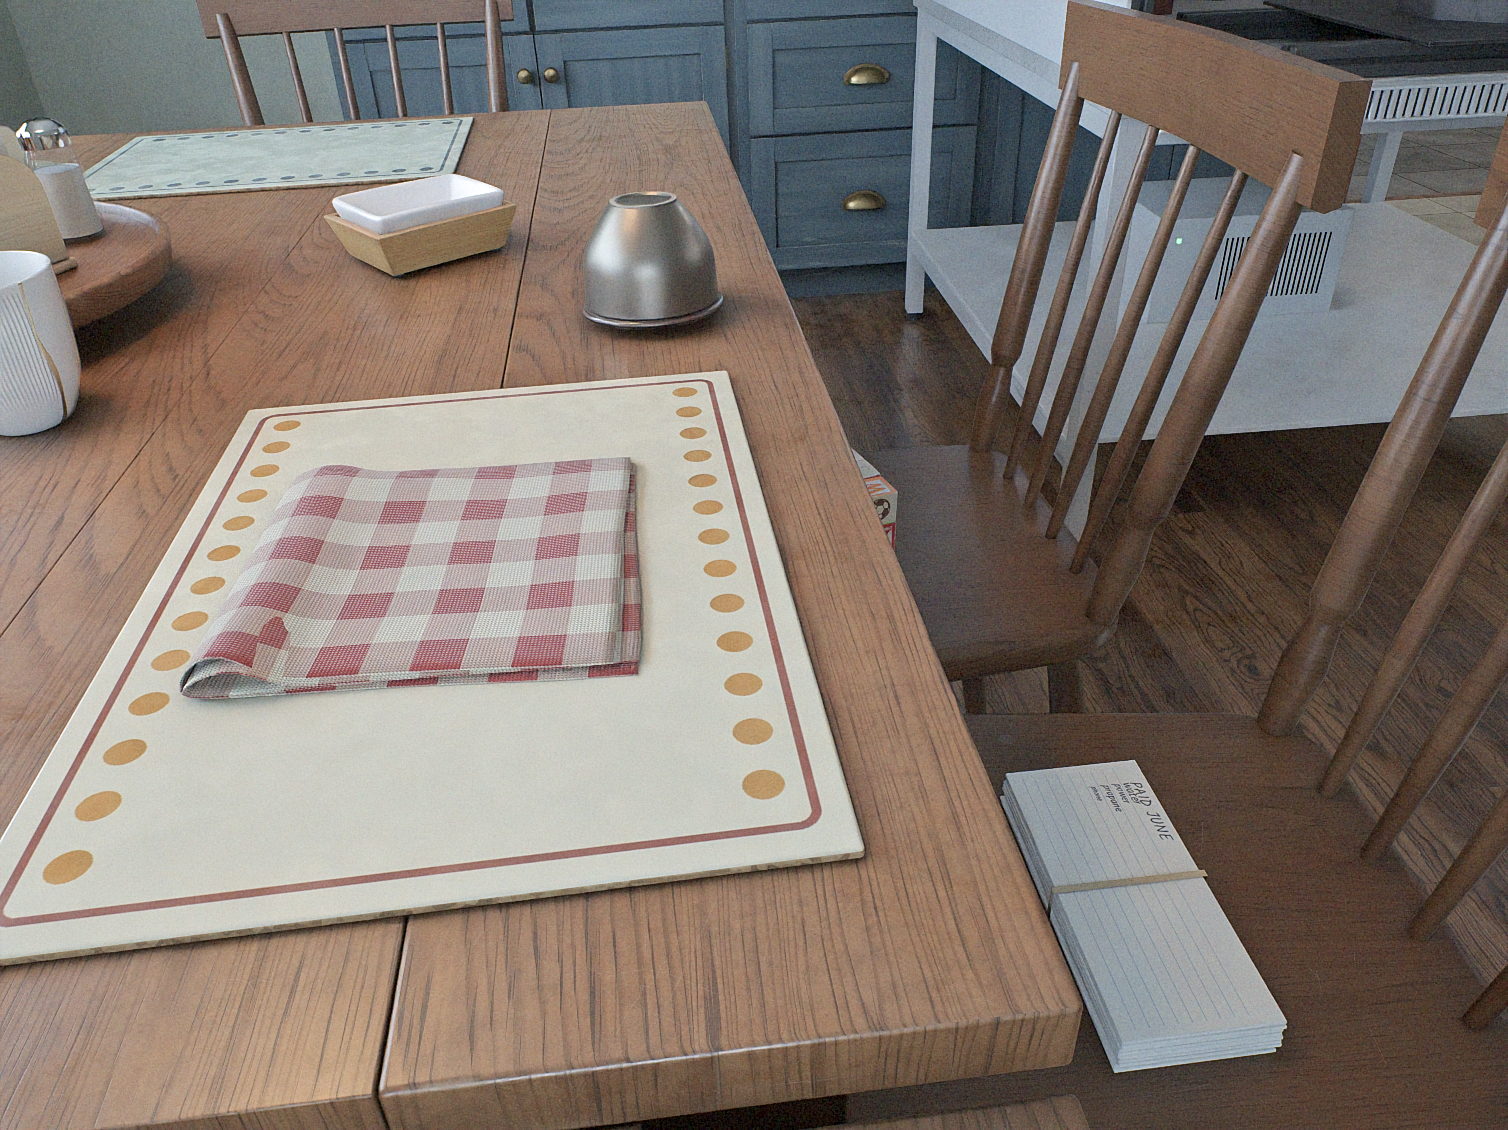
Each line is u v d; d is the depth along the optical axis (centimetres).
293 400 69.2
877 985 32.7
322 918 34.9
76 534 56.2
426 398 67.6
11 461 63.3
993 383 122.2
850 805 38.2
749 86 262.6
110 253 82.8
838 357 266.0
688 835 37.2
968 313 227.4
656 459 60.0
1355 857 75.2
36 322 62.5
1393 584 180.5
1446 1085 61.5
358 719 42.8
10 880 36.5
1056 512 108.6
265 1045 31.7
